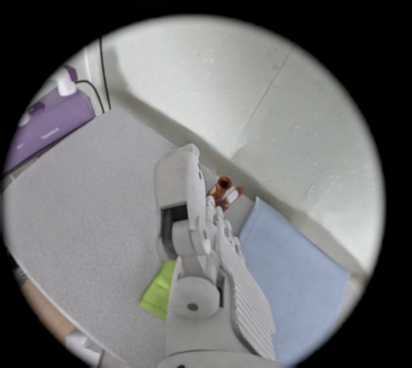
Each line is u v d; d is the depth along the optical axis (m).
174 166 0.067
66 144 0.319
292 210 0.419
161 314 0.244
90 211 0.282
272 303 0.286
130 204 0.302
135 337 0.226
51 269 0.234
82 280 0.240
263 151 0.347
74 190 0.289
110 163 0.325
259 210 0.349
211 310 0.055
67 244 0.254
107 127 0.356
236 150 0.387
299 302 0.296
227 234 0.176
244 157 0.388
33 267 0.228
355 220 0.320
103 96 0.521
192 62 0.286
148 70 0.351
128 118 0.378
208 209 0.158
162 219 0.062
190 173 0.065
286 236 0.342
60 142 0.320
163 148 0.365
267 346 0.068
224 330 0.054
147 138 0.366
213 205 0.185
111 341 0.217
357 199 0.287
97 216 0.282
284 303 0.290
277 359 0.248
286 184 0.373
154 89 0.386
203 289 0.054
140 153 0.348
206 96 0.327
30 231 0.246
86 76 0.485
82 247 0.258
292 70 0.211
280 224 0.347
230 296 0.070
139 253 0.274
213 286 0.057
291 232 0.346
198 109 0.362
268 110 0.278
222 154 0.422
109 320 0.228
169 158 0.071
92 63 0.423
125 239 0.278
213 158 0.451
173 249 0.060
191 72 0.303
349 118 0.207
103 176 0.311
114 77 0.425
